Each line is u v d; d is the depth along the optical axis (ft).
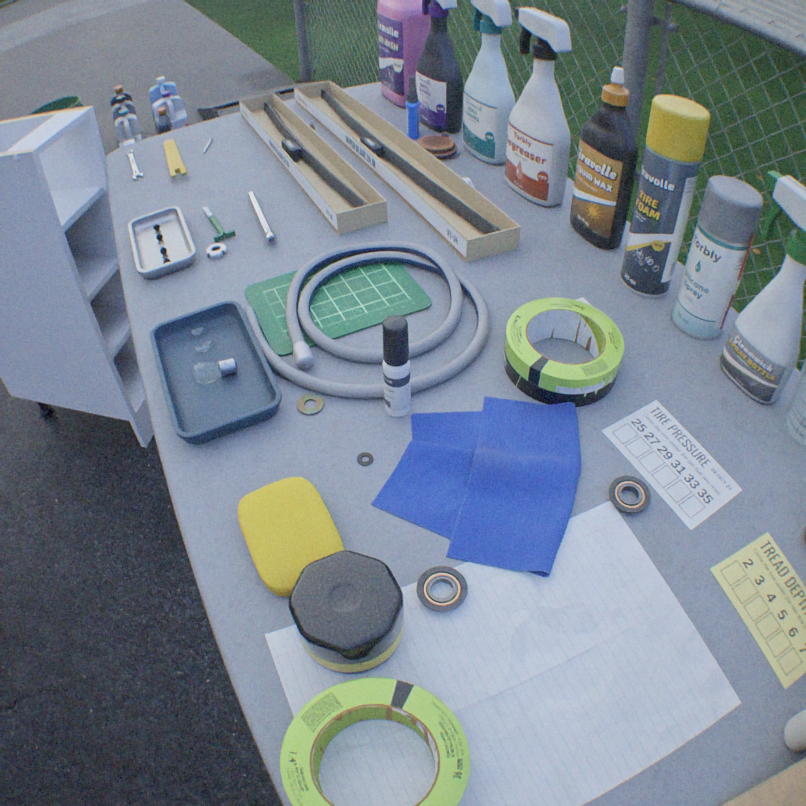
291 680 1.346
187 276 2.433
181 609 3.996
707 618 1.381
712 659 1.301
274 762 1.207
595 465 1.736
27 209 3.347
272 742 1.240
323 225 2.637
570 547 1.560
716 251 1.828
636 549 1.540
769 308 1.690
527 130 2.515
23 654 3.676
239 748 3.332
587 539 1.573
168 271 2.434
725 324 2.143
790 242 1.530
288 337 2.134
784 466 1.683
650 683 1.283
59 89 13.111
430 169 2.925
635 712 1.238
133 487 4.707
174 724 3.421
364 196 2.770
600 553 1.541
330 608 1.286
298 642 1.414
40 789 2.990
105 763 3.189
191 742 3.343
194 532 1.630
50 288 3.833
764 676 1.244
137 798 3.045
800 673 1.226
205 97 10.835
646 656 1.333
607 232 2.398
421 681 1.339
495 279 2.335
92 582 4.118
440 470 1.736
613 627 1.396
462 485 1.706
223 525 1.645
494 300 2.249
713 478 1.674
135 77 12.644
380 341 2.117
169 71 12.593
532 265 2.394
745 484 1.651
